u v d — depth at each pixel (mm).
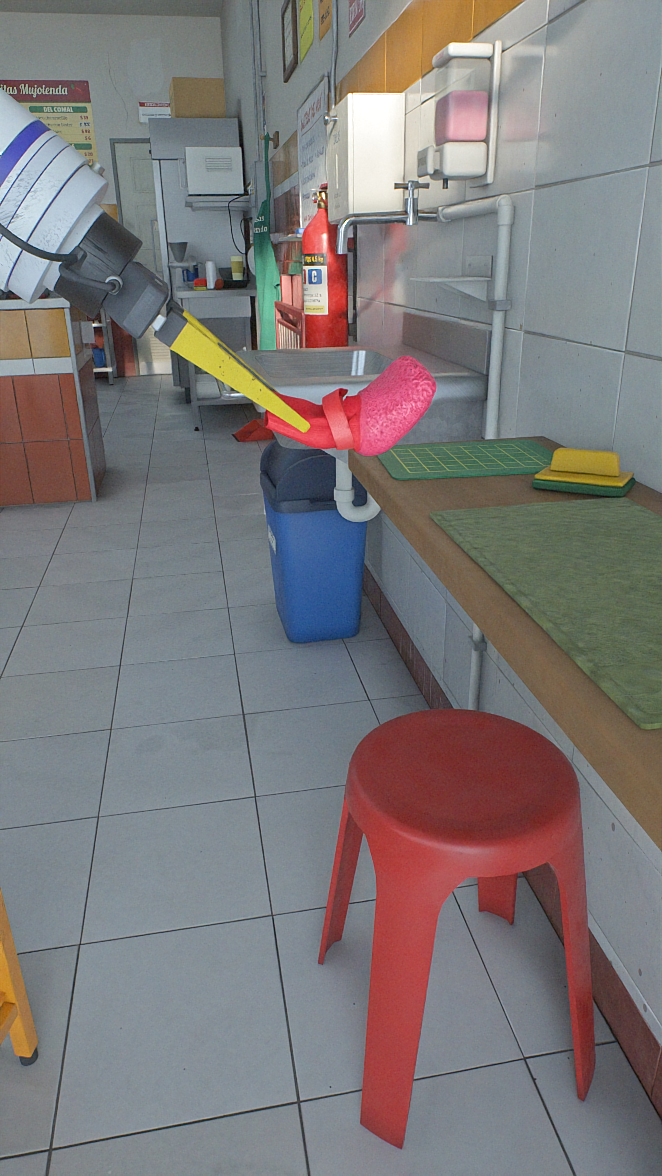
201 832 1535
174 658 2209
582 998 991
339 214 1872
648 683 487
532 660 539
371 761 1001
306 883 1404
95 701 2001
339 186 1844
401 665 2142
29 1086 1068
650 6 834
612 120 924
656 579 639
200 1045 1119
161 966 1245
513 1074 1069
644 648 530
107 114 6782
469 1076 1068
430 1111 1026
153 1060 1099
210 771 1717
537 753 1011
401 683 2052
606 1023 1139
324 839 1509
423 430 1405
